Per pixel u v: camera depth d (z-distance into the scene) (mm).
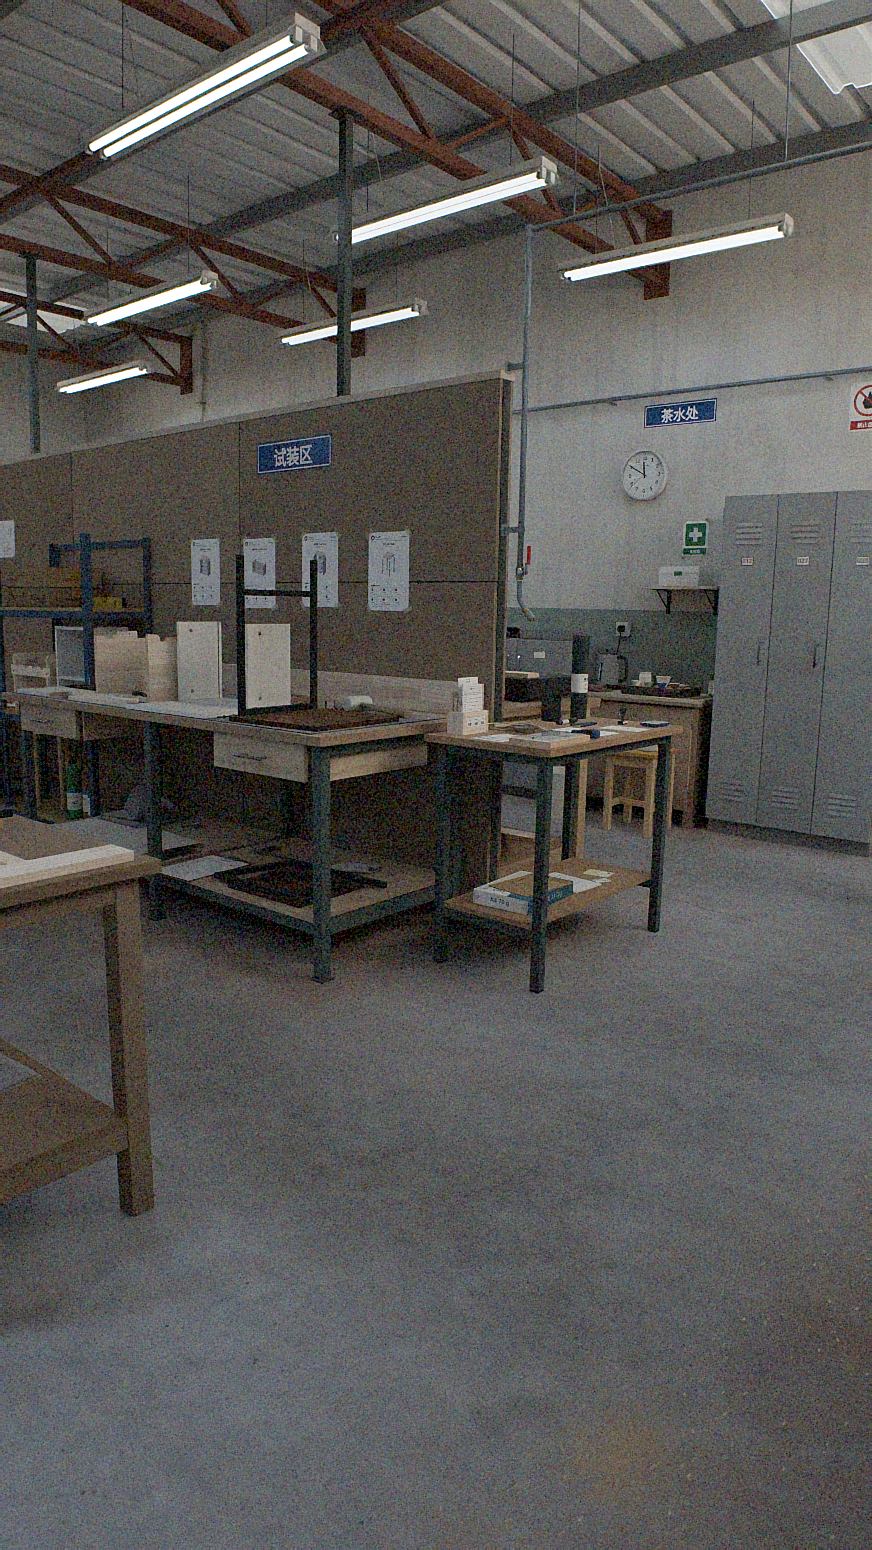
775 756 5027
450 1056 2599
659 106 4469
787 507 4826
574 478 6081
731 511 5014
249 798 4413
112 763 5115
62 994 2943
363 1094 2384
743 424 5353
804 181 4965
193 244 5904
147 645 3625
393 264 6473
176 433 4441
